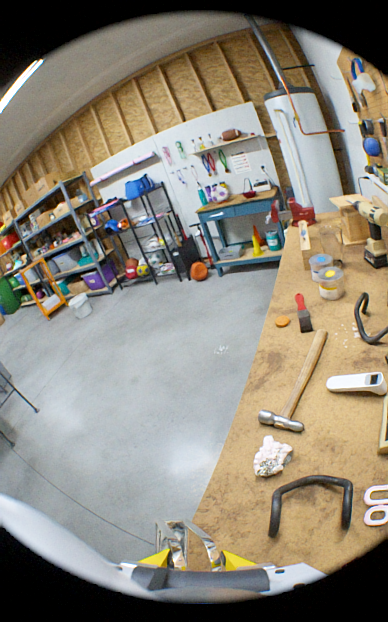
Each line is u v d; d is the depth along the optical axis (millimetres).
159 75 2425
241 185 3009
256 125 2481
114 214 3896
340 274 779
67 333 3505
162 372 2208
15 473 1547
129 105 2810
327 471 392
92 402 2138
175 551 163
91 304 4083
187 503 1179
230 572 79
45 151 3640
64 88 1962
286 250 1224
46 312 4187
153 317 3041
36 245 5206
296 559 259
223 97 2446
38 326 4217
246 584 68
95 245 4121
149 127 2966
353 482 346
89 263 3946
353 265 928
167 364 2276
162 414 1818
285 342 735
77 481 1440
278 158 2727
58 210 3529
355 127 1252
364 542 229
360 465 368
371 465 356
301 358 664
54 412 2152
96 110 2941
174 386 2025
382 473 329
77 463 1586
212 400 1792
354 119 1184
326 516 313
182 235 3676
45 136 3298
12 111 1729
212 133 2710
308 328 729
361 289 795
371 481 328
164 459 1484
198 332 2519
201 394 1871
